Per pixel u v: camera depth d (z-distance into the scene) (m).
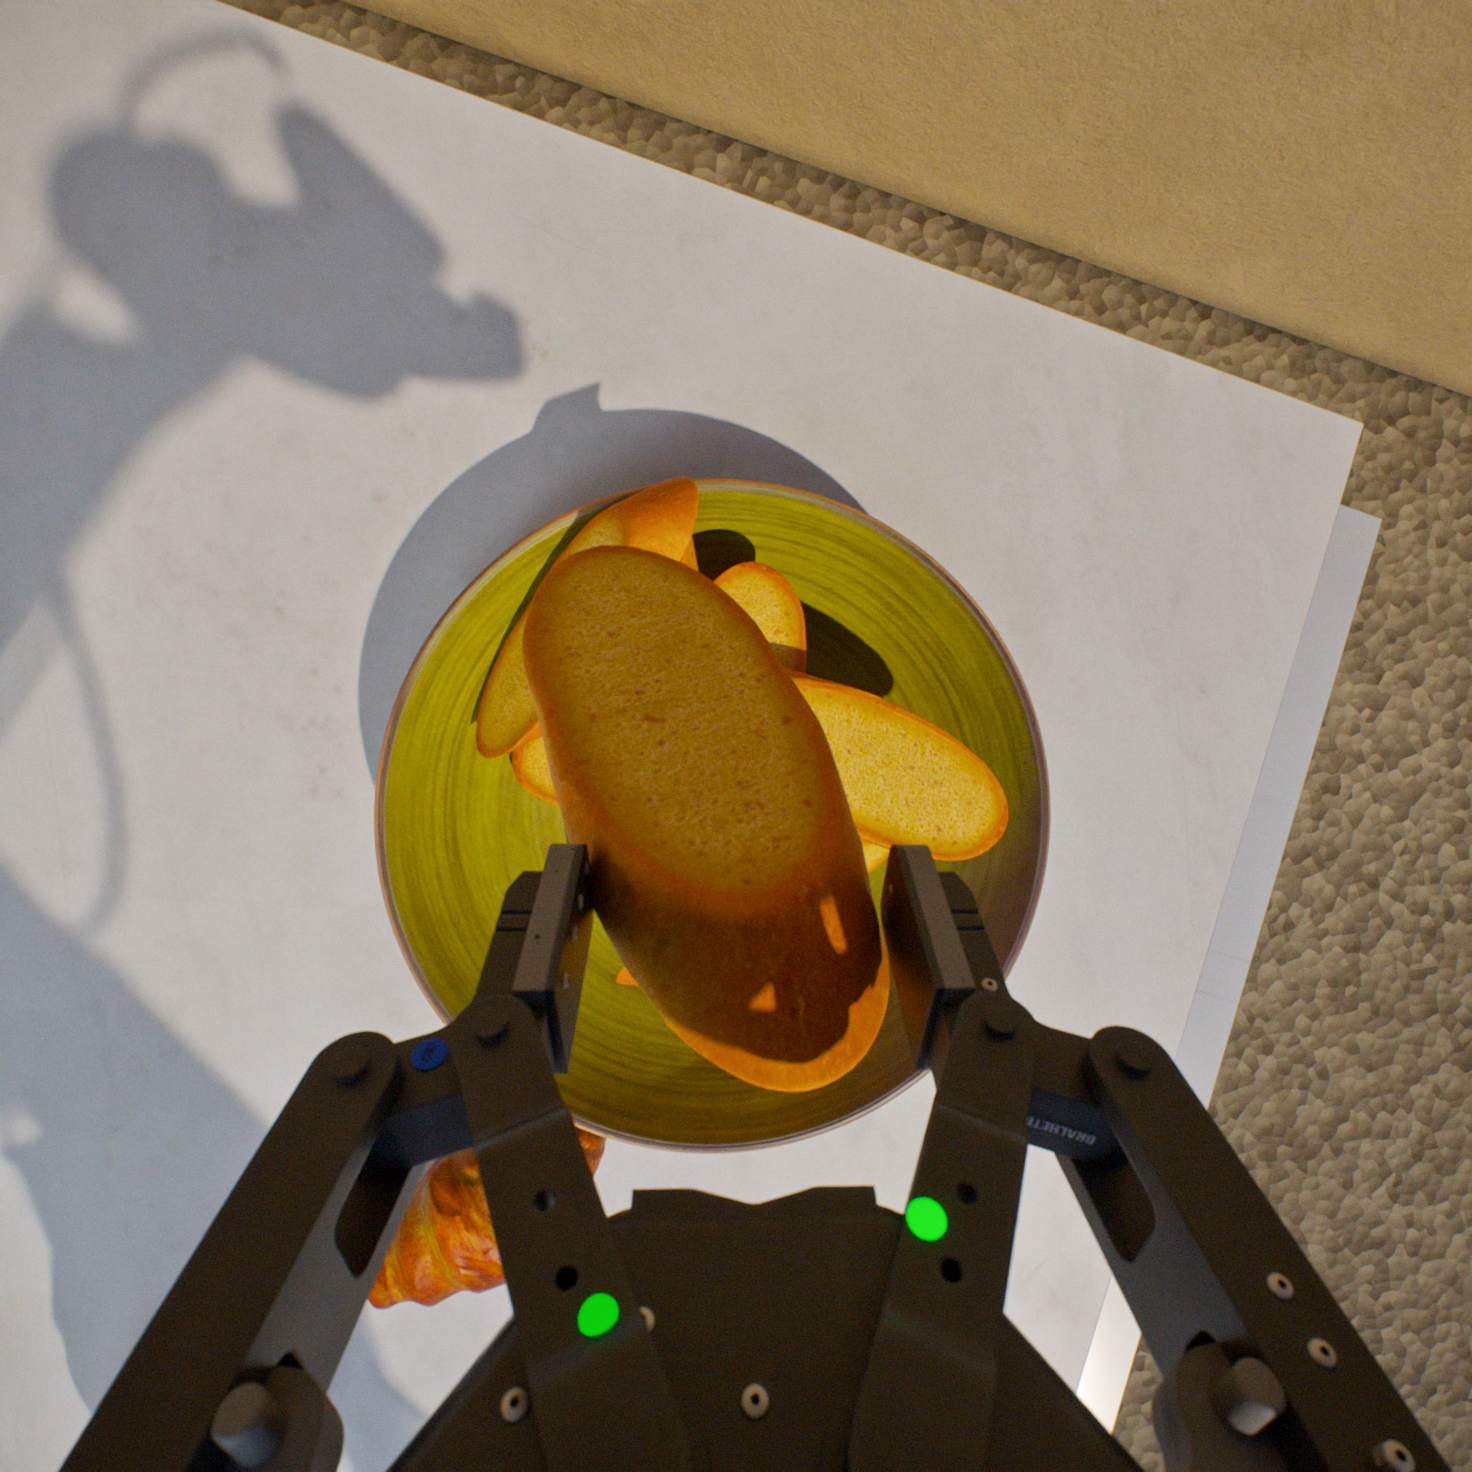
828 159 1.238
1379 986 1.390
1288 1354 0.086
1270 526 0.471
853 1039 0.146
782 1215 0.098
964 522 0.454
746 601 0.359
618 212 0.432
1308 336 1.338
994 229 1.290
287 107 0.415
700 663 0.195
